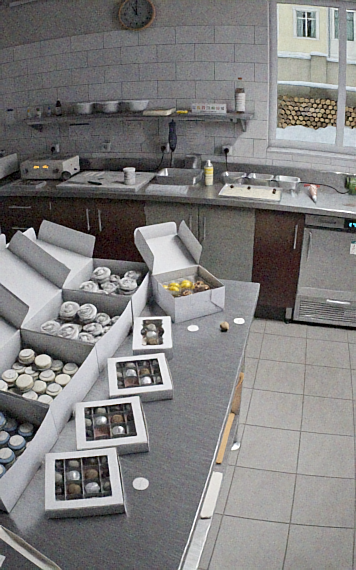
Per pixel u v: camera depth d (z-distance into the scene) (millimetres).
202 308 1494
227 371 1240
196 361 1286
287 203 2677
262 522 1671
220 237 2899
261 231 2803
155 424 1056
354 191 2914
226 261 2966
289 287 2927
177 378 1217
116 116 3086
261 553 1525
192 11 2818
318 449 2036
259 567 1463
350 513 1657
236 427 1914
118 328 1316
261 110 3057
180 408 1108
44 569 618
